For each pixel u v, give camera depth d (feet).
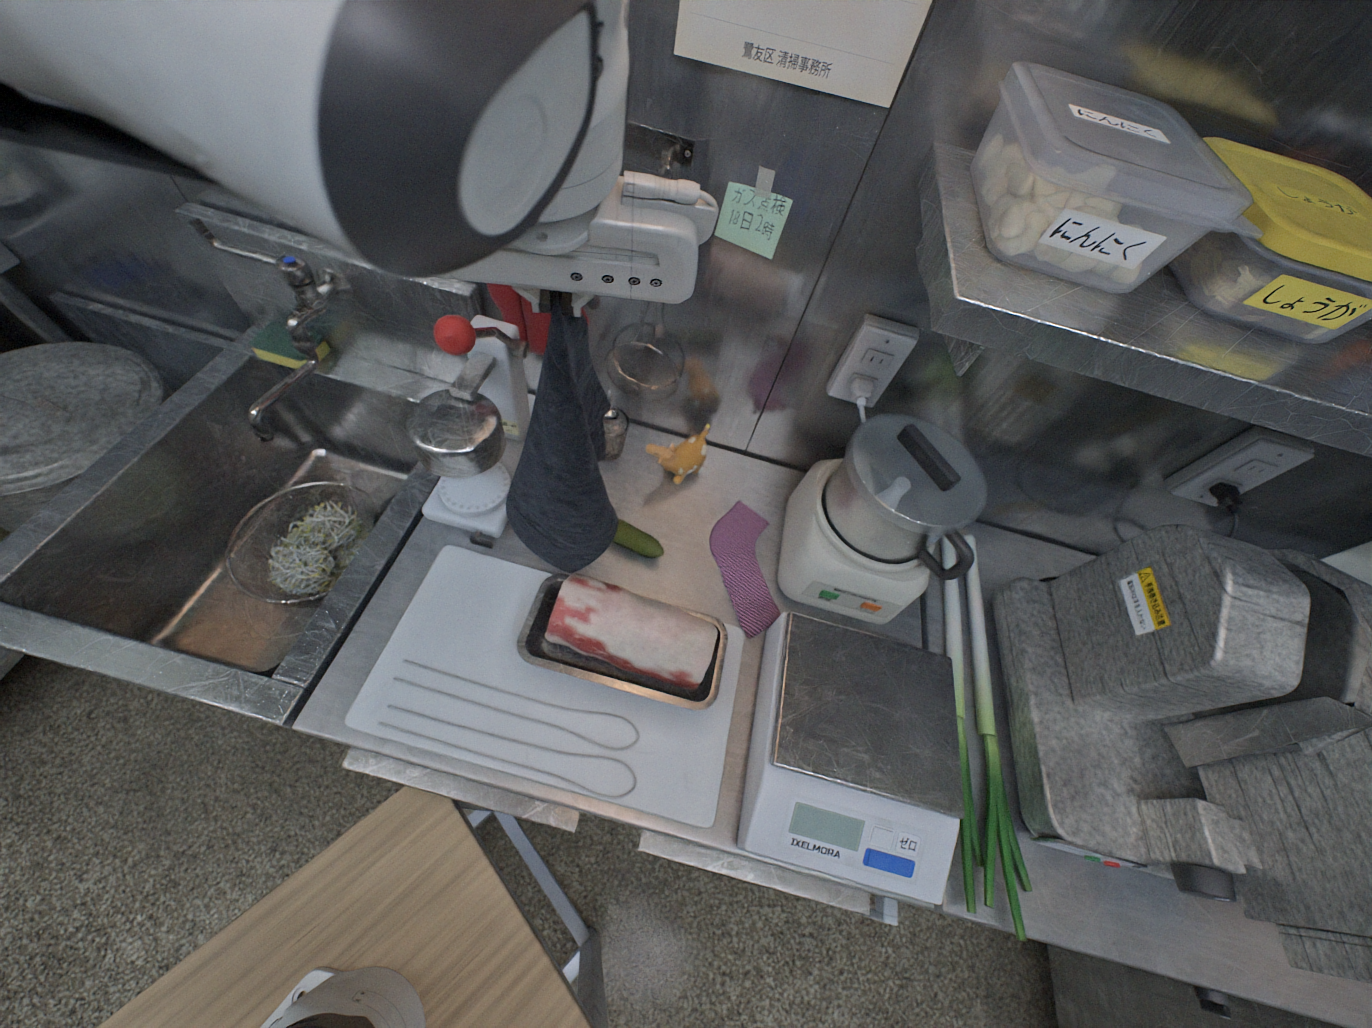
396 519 2.409
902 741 1.882
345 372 2.834
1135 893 2.044
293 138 0.373
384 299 2.504
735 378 2.545
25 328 3.687
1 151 2.447
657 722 2.045
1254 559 1.825
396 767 2.027
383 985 1.713
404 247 0.465
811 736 1.840
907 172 1.671
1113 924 1.973
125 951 3.305
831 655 2.020
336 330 2.769
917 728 1.917
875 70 1.475
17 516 2.582
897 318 2.090
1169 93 1.385
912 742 1.886
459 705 1.964
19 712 3.885
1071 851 1.994
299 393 3.006
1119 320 1.149
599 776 1.910
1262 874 1.743
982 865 1.987
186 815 3.716
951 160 1.505
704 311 2.273
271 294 2.658
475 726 1.934
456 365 2.776
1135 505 2.619
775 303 2.162
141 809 3.694
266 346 2.711
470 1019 1.761
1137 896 2.039
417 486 2.521
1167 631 1.893
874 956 3.909
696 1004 3.602
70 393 2.727
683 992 3.625
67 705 3.956
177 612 2.761
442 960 1.830
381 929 1.848
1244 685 1.745
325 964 1.777
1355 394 1.138
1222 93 1.362
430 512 2.321
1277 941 2.032
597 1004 2.141
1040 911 1.957
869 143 1.631
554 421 1.487
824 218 1.844
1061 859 2.069
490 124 0.426
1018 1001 3.900
